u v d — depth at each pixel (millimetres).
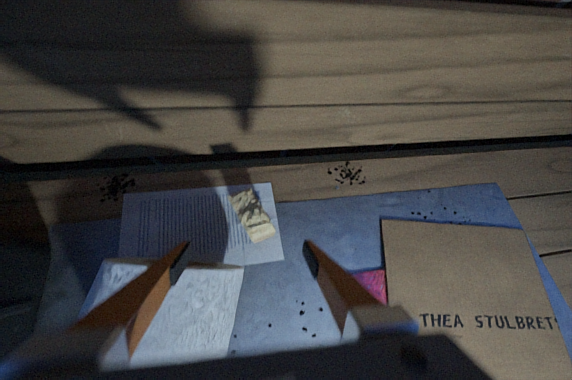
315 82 196
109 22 128
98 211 257
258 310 238
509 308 267
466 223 312
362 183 317
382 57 178
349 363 55
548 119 335
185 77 172
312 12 137
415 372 54
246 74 177
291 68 177
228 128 248
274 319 237
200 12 129
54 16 121
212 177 291
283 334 232
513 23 163
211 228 265
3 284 180
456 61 193
